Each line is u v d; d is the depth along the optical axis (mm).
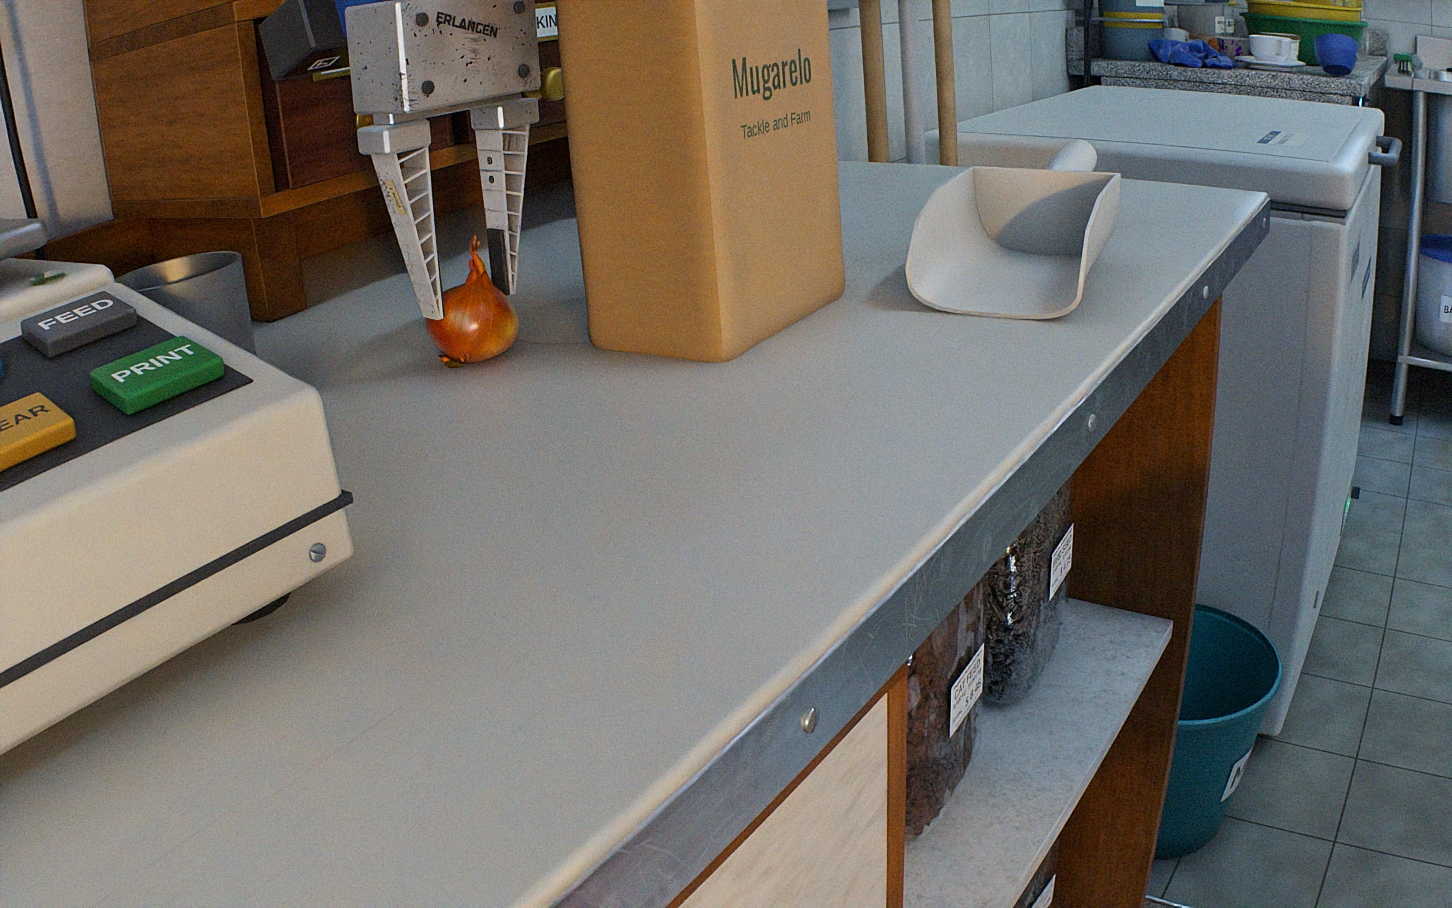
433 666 296
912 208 800
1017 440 404
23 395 287
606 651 298
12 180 643
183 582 278
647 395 477
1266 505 1393
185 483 276
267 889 216
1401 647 1715
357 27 458
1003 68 1897
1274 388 1335
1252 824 1395
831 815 359
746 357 513
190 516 278
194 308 462
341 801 244
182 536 277
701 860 260
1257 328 1322
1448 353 2475
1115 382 484
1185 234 689
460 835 232
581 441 436
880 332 533
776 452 411
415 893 215
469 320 516
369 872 221
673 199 489
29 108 641
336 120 601
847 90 1473
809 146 544
